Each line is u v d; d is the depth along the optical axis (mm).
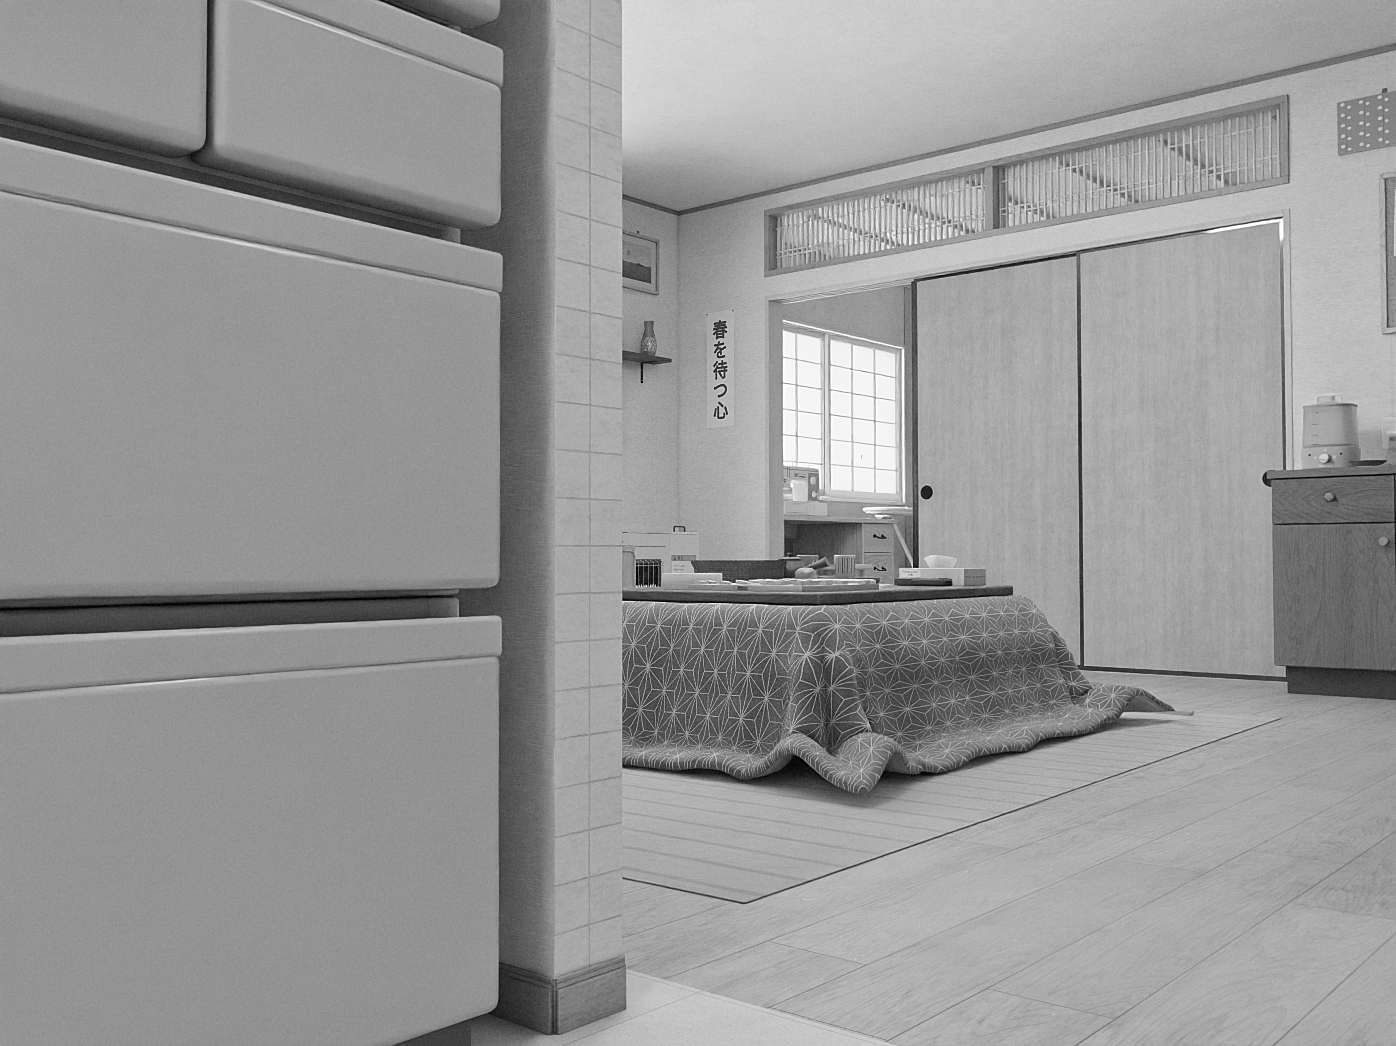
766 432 6703
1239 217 5173
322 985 1092
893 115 5590
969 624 3411
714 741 2967
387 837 1145
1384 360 4824
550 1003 1322
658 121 5663
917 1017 1372
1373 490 4433
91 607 1020
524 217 1380
